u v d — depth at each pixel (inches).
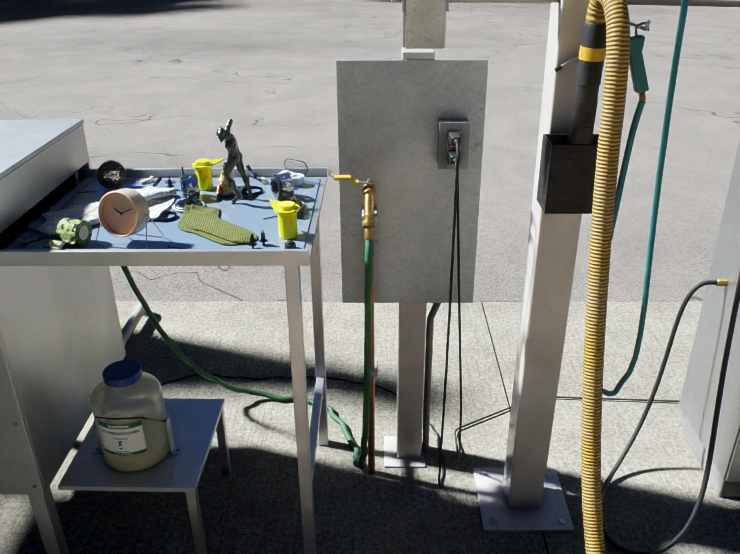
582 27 57.25
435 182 72.46
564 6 56.54
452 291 78.06
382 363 109.00
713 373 82.38
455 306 125.11
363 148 70.97
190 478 70.93
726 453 78.99
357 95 68.60
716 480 82.93
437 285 77.76
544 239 65.73
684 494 83.06
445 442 92.18
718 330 81.19
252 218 65.62
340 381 104.76
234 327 119.07
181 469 72.12
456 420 96.28
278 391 102.59
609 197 53.64
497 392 101.98
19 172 62.81
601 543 59.65
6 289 60.63
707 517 79.69
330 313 123.17
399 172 72.04
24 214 68.42
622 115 51.54
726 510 80.59
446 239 75.29
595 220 54.64
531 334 70.34
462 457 89.53
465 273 77.05
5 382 61.45
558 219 64.81
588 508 59.83
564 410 98.01
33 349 65.46
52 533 70.19
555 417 96.63
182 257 57.41
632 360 73.54
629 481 85.21
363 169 71.95
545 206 60.09
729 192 78.52
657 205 65.85
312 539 72.31
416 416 86.03
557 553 75.47
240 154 67.60
